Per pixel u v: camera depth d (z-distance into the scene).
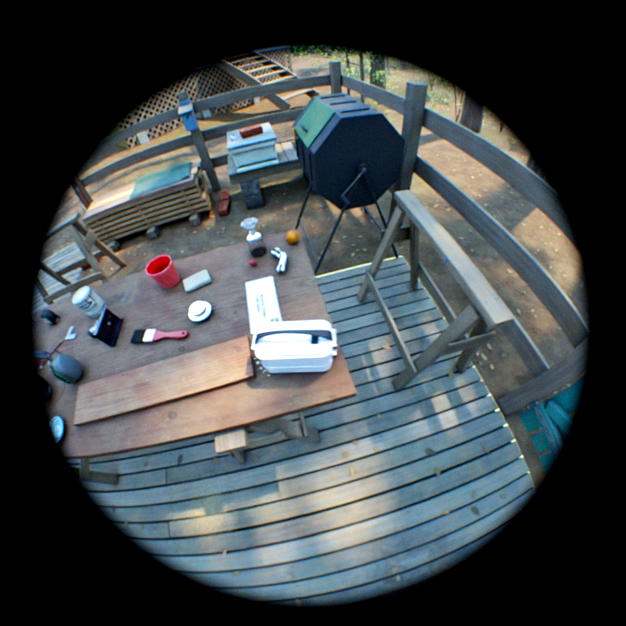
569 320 0.857
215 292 0.909
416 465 1.189
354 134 1.189
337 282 1.909
